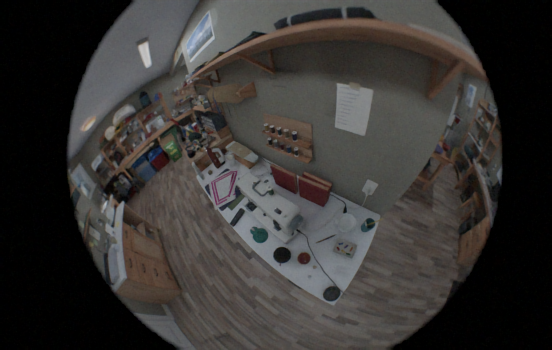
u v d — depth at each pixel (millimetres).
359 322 405
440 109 205
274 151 1090
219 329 412
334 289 377
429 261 550
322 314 602
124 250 369
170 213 1660
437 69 138
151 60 953
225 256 1186
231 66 757
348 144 591
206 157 1305
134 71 824
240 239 1358
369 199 692
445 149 846
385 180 542
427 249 682
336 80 439
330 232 678
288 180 849
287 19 226
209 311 592
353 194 768
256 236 702
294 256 605
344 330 377
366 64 322
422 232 880
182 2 284
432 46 67
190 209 1724
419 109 273
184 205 1789
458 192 887
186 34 792
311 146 756
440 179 1268
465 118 966
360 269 891
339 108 510
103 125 1036
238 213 839
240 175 1138
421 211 1085
